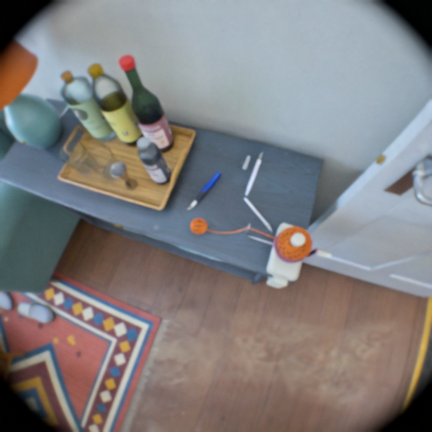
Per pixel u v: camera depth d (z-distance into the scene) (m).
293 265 0.532
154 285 1.360
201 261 1.191
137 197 0.659
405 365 1.112
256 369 1.177
